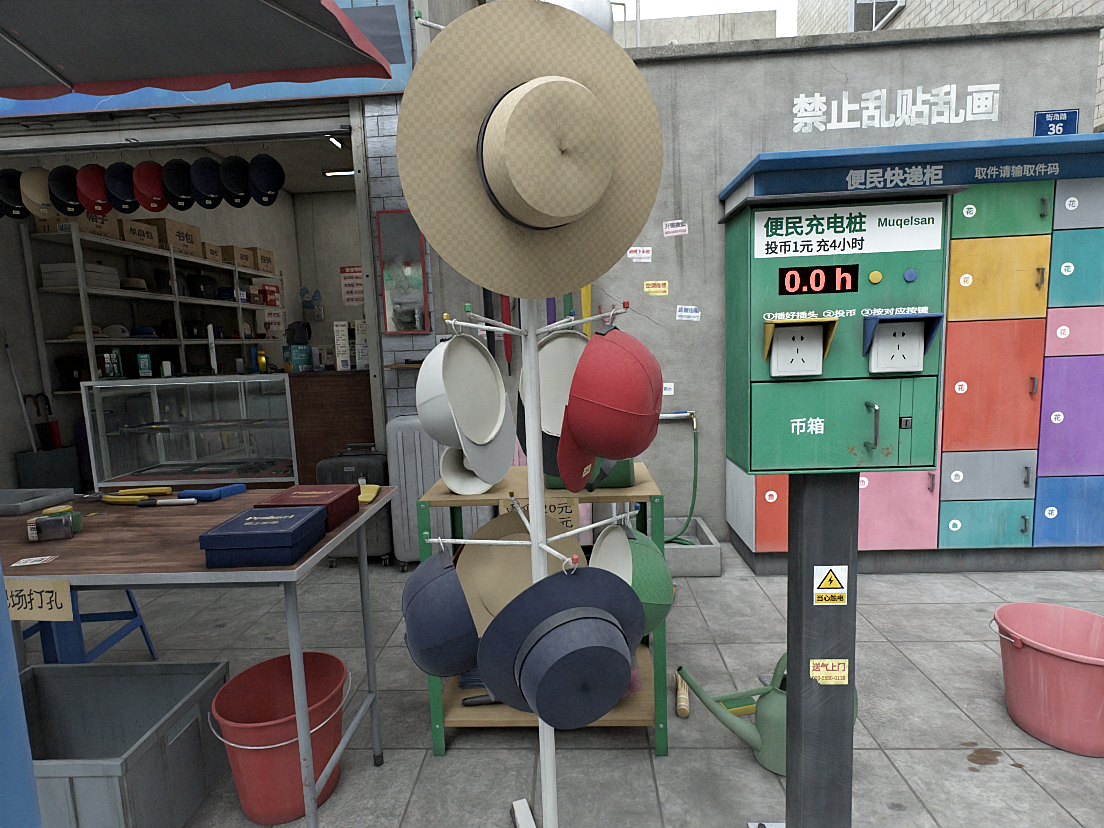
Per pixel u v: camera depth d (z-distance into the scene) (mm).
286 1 2131
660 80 2731
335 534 1136
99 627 2318
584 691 804
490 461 1009
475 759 1495
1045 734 1467
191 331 5437
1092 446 2369
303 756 1102
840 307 952
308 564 1001
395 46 2736
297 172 7073
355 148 2861
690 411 2846
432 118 763
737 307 1023
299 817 1327
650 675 1666
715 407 2905
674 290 2845
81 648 1745
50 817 1168
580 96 712
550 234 848
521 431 1067
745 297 974
